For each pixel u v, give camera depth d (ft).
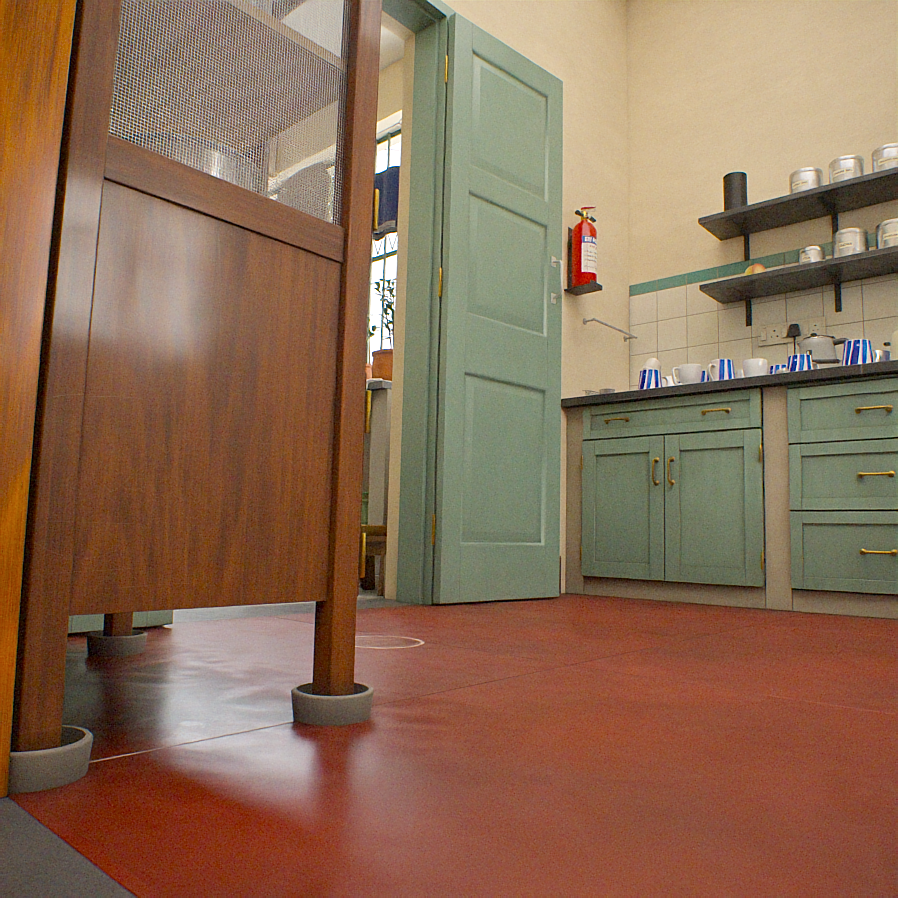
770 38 10.889
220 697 3.447
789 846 1.900
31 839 1.817
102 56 2.503
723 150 11.237
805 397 8.326
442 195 8.596
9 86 2.186
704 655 5.041
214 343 2.821
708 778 2.446
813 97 10.393
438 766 2.520
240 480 2.875
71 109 2.421
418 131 8.891
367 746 2.733
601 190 11.619
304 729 2.941
